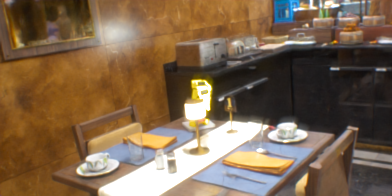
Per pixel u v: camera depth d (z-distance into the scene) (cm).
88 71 237.4
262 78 322.3
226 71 273.3
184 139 191.5
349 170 150.2
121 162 170.7
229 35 355.4
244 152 162.6
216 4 336.1
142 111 275.8
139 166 164.1
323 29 358.9
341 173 147.6
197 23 317.4
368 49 320.1
